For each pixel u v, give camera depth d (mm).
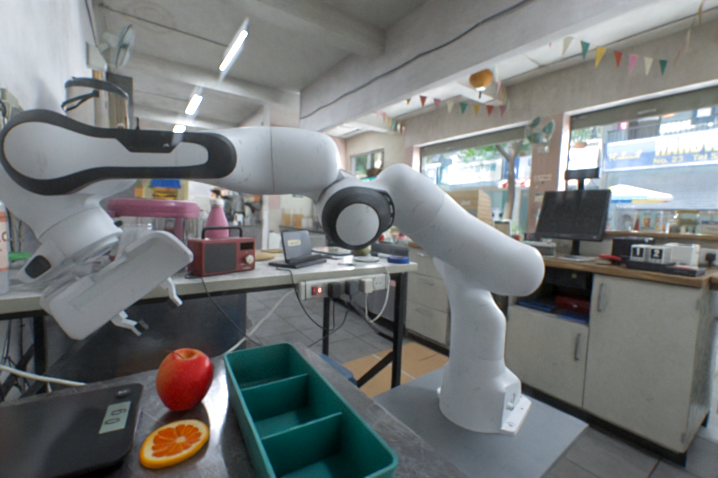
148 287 503
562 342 1839
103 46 2859
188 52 4244
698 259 1746
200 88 4832
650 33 3480
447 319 2539
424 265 2706
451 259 610
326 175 512
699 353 1470
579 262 1801
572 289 2366
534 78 4659
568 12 2089
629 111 3939
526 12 2311
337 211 477
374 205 486
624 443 1642
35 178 365
